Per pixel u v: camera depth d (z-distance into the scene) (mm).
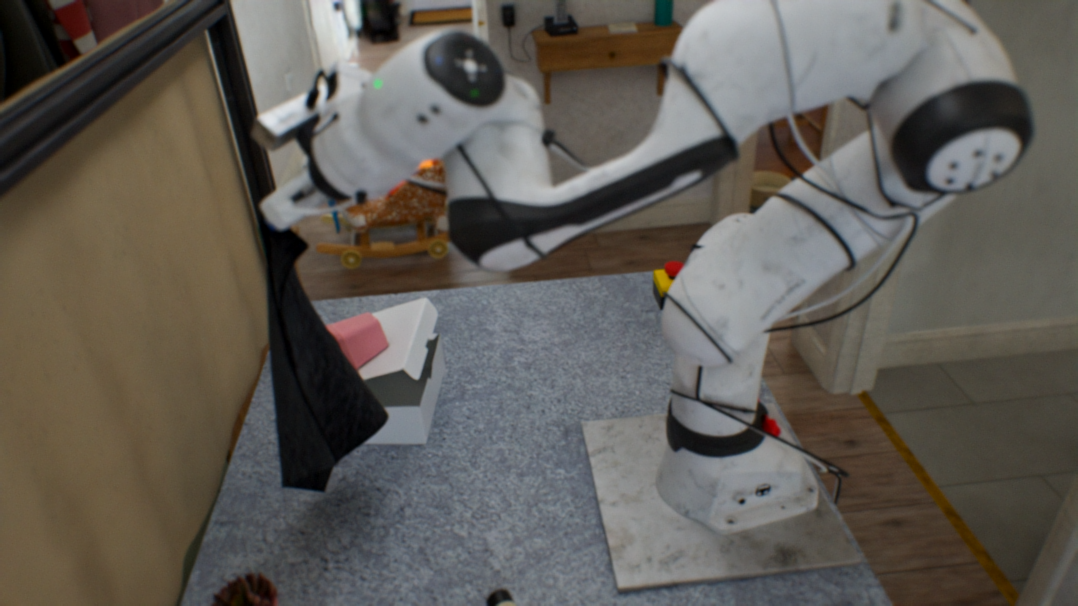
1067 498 1406
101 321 860
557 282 1612
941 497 1989
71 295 794
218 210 1261
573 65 2834
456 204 660
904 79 628
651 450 1156
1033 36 1945
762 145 4151
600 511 1060
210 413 1147
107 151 899
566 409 1262
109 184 896
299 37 4428
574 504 1085
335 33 5624
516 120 664
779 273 807
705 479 1003
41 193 761
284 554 1033
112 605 835
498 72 611
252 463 1186
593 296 1558
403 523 1070
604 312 1505
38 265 739
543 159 679
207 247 1202
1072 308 2434
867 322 2215
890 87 641
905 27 579
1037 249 2298
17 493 681
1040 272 2345
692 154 615
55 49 1440
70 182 821
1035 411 2255
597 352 1393
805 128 4343
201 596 981
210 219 1211
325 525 1073
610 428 1202
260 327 1442
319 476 941
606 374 1337
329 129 665
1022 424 2211
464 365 1378
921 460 2108
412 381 1344
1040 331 2450
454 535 1048
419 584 982
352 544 1042
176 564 990
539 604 949
